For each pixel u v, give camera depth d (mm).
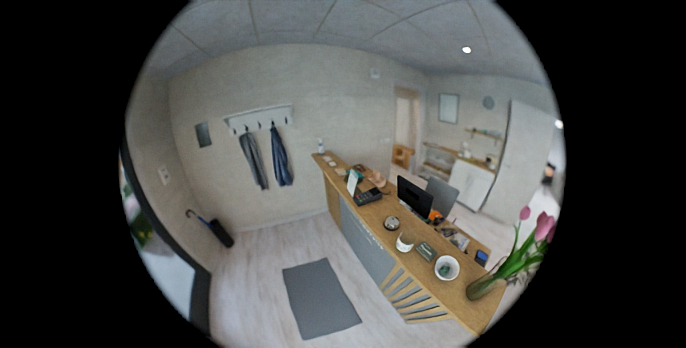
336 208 1571
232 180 1307
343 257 1319
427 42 899
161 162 488
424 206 712
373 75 1603
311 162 1728
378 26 799
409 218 591
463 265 268
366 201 725
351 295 861
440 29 576
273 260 1207
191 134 862
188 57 386
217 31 362
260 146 1363
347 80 1526
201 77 701
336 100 1572
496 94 978
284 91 1267
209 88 819
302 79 1298
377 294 841
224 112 1023
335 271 1143
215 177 1177
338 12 606
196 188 1049
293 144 1540
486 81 1060
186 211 782
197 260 609
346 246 1472
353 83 1574
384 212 658
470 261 266
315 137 1633
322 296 848
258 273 987
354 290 914
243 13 334
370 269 1012
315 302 777
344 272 1128
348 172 1073
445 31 573
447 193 1093
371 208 699
